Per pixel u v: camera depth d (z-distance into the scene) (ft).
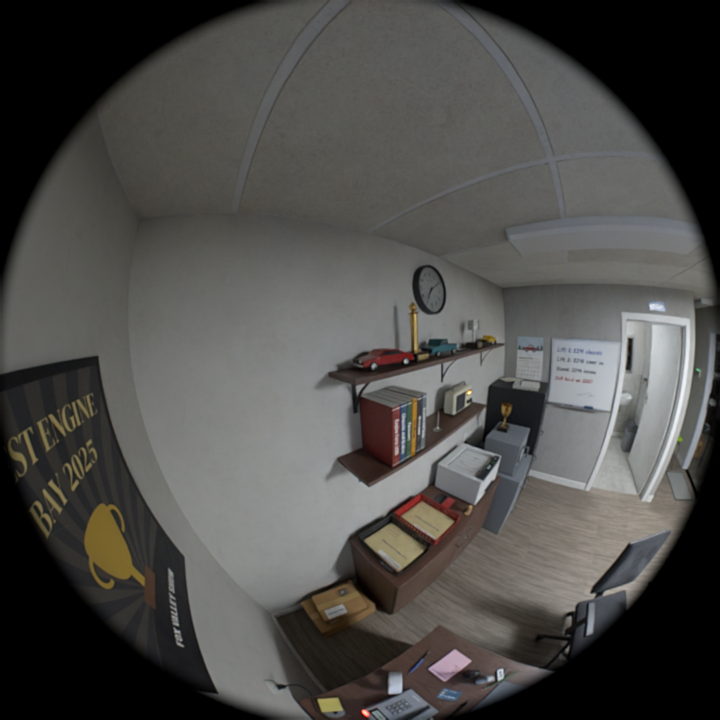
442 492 4.234
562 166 0.722
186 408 1.763
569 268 3.283
